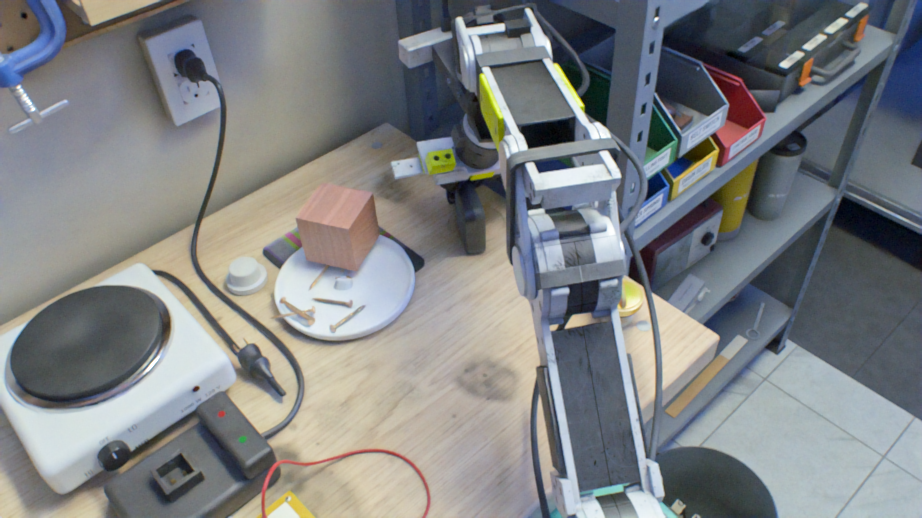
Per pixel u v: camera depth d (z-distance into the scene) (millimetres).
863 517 1655
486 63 700
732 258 1503
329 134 1155
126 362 778
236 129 1037
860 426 1815
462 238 980
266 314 922
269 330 894
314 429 803
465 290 936
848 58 1280
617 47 823
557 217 603
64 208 925
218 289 946
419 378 844
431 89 1181
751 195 1569
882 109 2324
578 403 605
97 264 994
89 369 773
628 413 607
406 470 764
